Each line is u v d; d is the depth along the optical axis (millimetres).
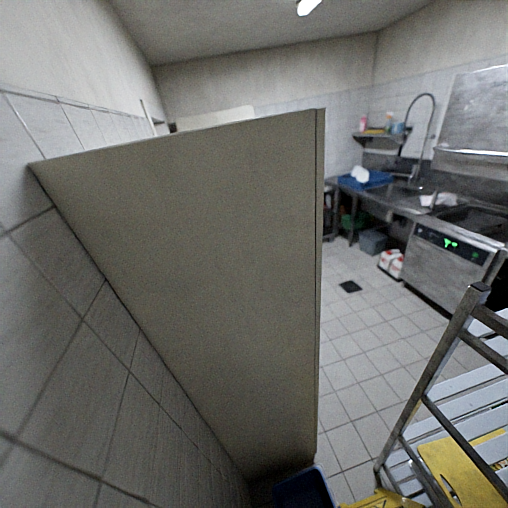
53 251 307
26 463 205
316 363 768
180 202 373
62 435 247
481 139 1396
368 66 2806
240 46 2258
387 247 3082
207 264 449
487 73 1288
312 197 429
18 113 312
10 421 201
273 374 733
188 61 2370
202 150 341
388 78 2672
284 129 353
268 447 1073
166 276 441
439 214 2004
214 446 830
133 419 383
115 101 794
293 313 596
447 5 1945
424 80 2282
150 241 395
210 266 454
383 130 2891
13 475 193
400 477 1111
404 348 1851
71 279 326
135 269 416
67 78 492
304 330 648
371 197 2504
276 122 345
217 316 532
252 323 576
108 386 343
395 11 2110
